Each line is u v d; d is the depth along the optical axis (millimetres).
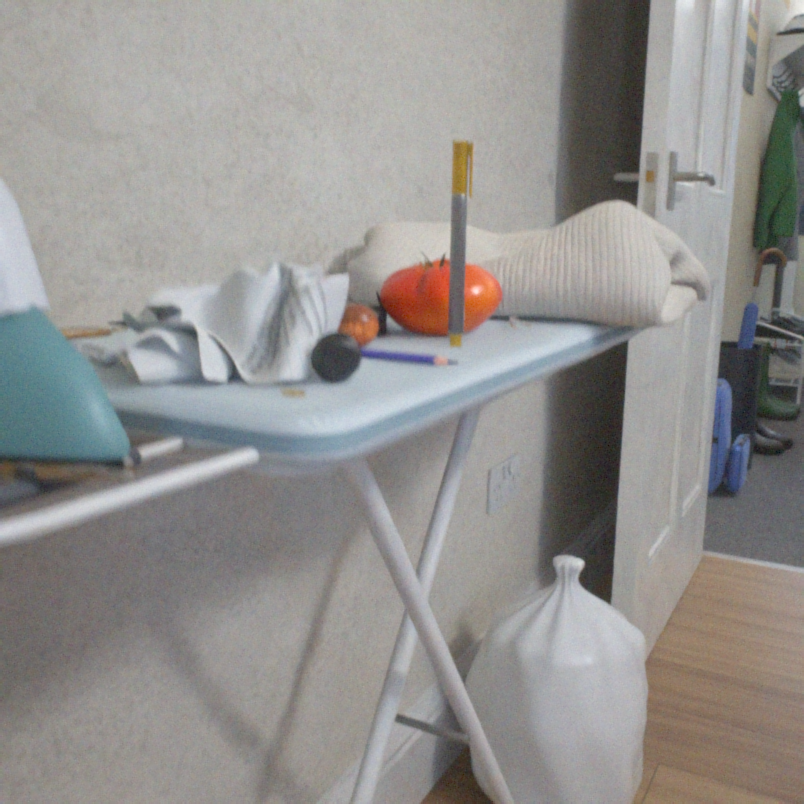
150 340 468
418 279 654
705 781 1496
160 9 776
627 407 1654
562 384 1927
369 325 595
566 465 2019
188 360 466
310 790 1151
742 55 2170
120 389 458
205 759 947
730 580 2340
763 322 4628
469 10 1323
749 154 4088
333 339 463
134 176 770
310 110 991
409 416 462
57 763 764
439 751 1480
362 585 1217
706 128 1856
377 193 1141
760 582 2329
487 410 1556
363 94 1086
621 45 2052
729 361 3289
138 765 855
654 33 1522
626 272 727
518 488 1718
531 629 1334
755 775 1514
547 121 1670
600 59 1921
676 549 2083
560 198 1783
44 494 359
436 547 979
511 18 1466
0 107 648
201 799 948
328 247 1053
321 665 1142
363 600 1224
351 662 1213
